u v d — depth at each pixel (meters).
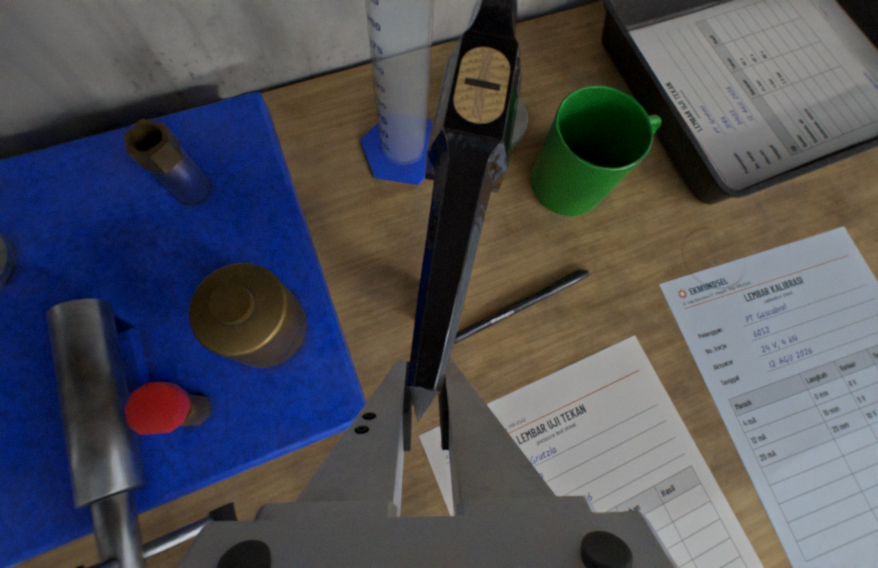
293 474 0.352
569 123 0.412
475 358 0.388
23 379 0.315
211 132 0.383
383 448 0.102
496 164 0.134
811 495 0.370
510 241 0.424
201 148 0.378
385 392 0.129
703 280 0.423
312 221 0.418
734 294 0.420
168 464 0.304
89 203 0.357
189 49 0.397
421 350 0.122
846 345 0.412
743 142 0.467
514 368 0.388
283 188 0.371
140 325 0.331
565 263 0.420
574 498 0.082
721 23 0.516
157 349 0.327
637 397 0.386
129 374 0.309
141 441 0.308
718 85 0.488
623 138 0.399
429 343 0.122
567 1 0.519
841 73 0.504
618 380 0.389
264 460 0.311
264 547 0.055
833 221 0.451
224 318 0.265
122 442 0.280
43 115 0.402
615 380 0.389
